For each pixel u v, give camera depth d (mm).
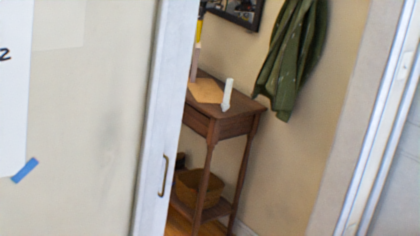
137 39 1222
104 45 1176
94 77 1195
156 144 1371
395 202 2290
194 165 3089
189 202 2716
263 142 2601
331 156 2169
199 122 2484
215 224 2937
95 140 1268
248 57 2612
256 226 2717
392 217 2312
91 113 1229
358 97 2026
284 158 2498
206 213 2706
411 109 2167
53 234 1308
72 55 1139
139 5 1188
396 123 2121
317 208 2264
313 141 2340
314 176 2359
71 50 1133
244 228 2779
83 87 1188
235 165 2794
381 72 1928
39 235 1283
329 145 2269
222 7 2552
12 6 1016
